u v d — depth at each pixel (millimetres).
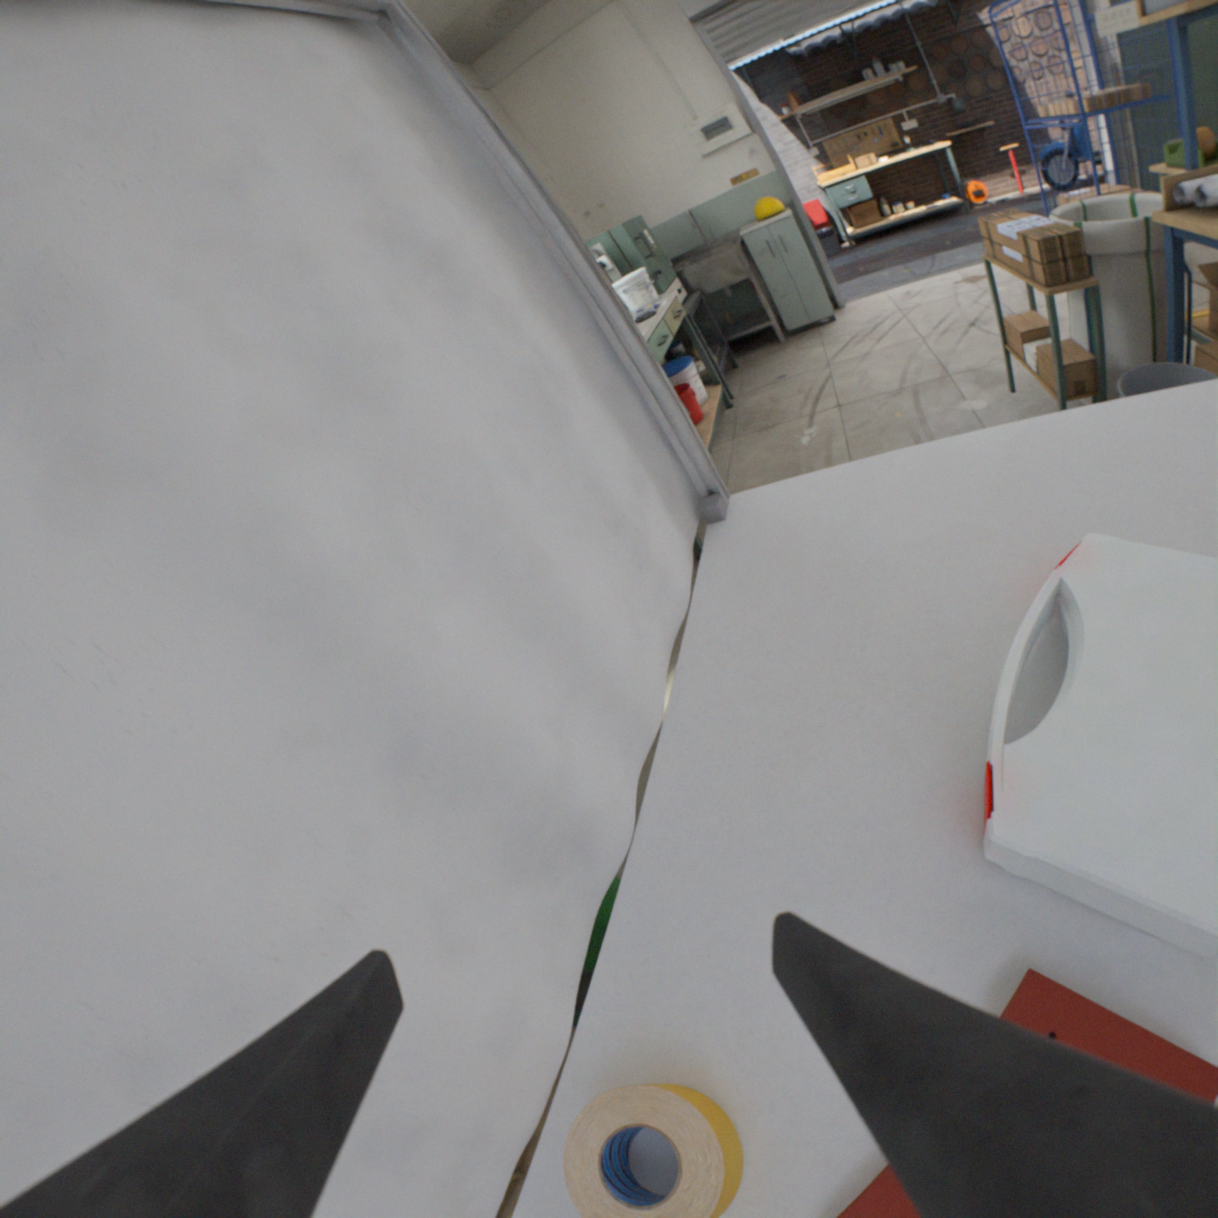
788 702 576
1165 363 737
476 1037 343
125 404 221
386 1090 270
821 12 1664
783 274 2932
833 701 541
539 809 466
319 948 271
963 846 359
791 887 430
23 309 160
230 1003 212
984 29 2266
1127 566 342
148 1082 158
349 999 60
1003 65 2456
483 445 487
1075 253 848
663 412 814
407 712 374
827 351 2813
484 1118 325
